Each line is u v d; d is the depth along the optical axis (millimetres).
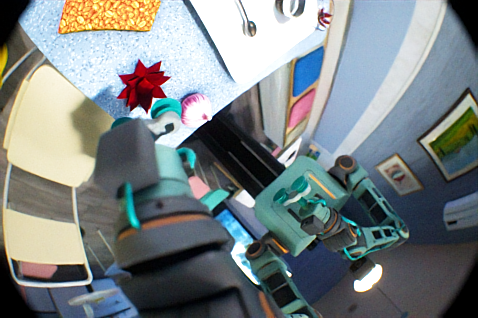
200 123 281
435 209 770
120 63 149
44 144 249
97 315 1067
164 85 223
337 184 557
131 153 64
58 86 214
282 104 1421
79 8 52
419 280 645
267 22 243
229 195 3558
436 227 769
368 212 465
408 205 1202
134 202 72
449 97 340
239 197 1038
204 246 70
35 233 163
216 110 348
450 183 530
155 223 62
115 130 74
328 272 2506
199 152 1731
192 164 114
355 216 2724
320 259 2669
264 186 781
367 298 1265
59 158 321
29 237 130
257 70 309
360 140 1471
